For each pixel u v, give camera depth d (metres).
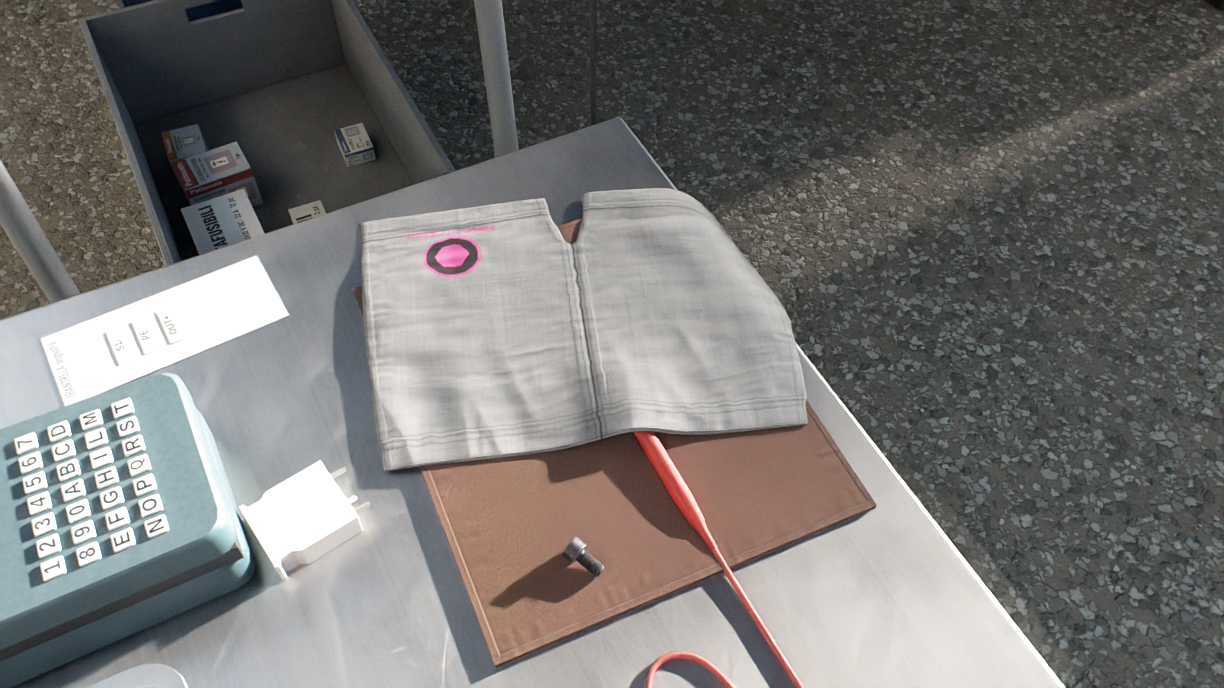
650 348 0.648
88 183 1.700
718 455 0.607
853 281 1.613
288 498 0.568
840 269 1.628
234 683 0.524
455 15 1.996
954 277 1.623
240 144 1.751
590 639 0.542
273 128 1.777
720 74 1.909
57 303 0.668
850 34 1.990
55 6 1.977
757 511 0.585
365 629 0.543
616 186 0.745
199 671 0.528
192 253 1.602
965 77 1.919
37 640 0.502
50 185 1.695
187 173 1.594
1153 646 1.271
